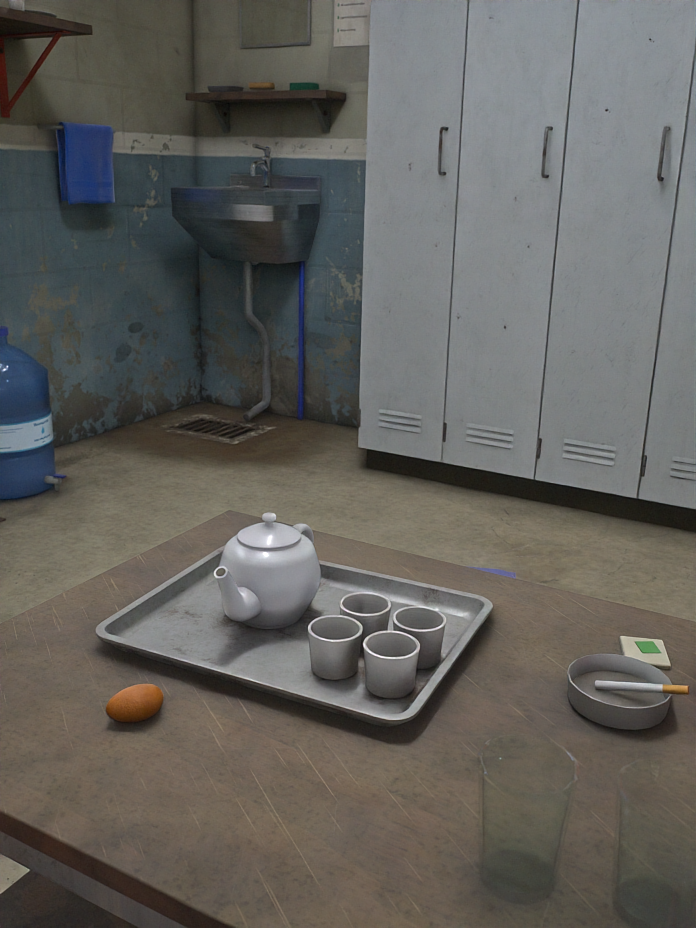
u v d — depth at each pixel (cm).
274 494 273.5
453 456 277.9
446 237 260.8
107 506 260.4
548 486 270.2
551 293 250.6
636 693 85.2
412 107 255.9
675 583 219.9
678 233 230.0
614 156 232.8
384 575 106.5
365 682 87.7
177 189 315.4
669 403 241.9
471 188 253.5
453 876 64.0
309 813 69.9
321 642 86.2
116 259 323.3
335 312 338.3
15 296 287.3
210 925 60.3
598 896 62.5
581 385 252.5
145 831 67.6
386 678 83.8
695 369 236.4
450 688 87.5
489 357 263.8
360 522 253.3
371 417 288.7
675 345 237.4
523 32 236.0
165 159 336.6
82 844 66.1
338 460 307.4
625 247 237.2
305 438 331.8
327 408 351.1
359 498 272.0
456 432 275.3
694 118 221.5
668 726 82.3
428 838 67.6
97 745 77.5
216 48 334.4
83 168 292.5
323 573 109.1
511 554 234.3
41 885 104.3
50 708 82.6
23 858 71.3
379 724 80.4
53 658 91.0
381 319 278.0
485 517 259.4
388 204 267.1
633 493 253.1
